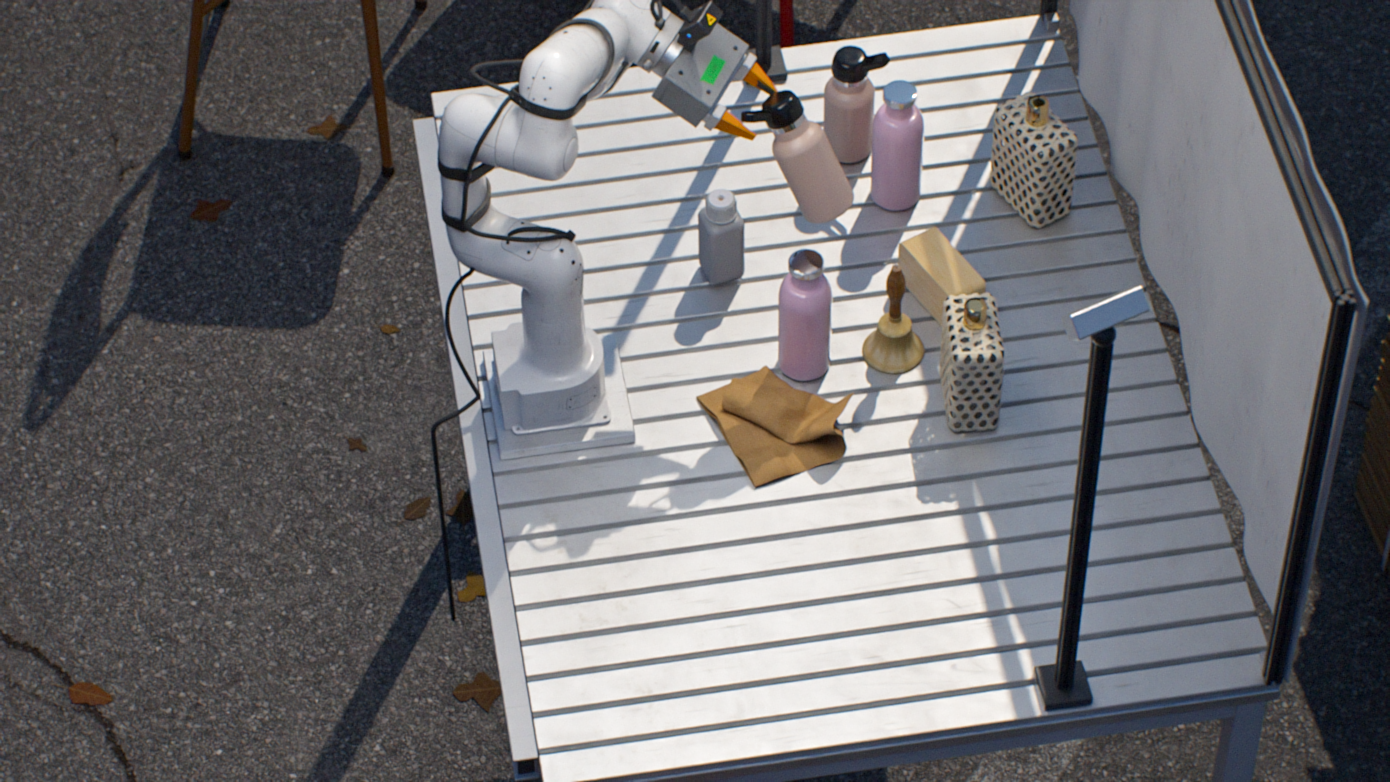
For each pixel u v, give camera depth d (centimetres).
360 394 559.4
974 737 412.3
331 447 552.4
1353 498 538.3
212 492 547.2
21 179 594.0
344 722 517.2
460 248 425.9
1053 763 507.9
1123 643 418.1
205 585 535.1
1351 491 539.2
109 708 520.4
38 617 532.2
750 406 441.1
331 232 583.2
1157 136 443.3
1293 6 610.9
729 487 436.1
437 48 611.6
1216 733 510.4
